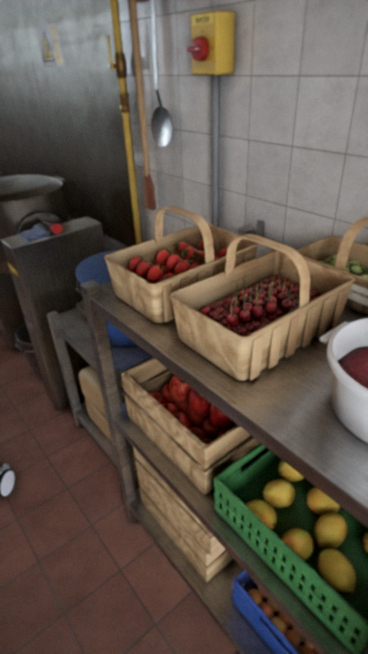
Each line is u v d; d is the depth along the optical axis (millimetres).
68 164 2065
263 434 606
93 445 1794
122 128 1573
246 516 812
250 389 675
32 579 1340
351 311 860
